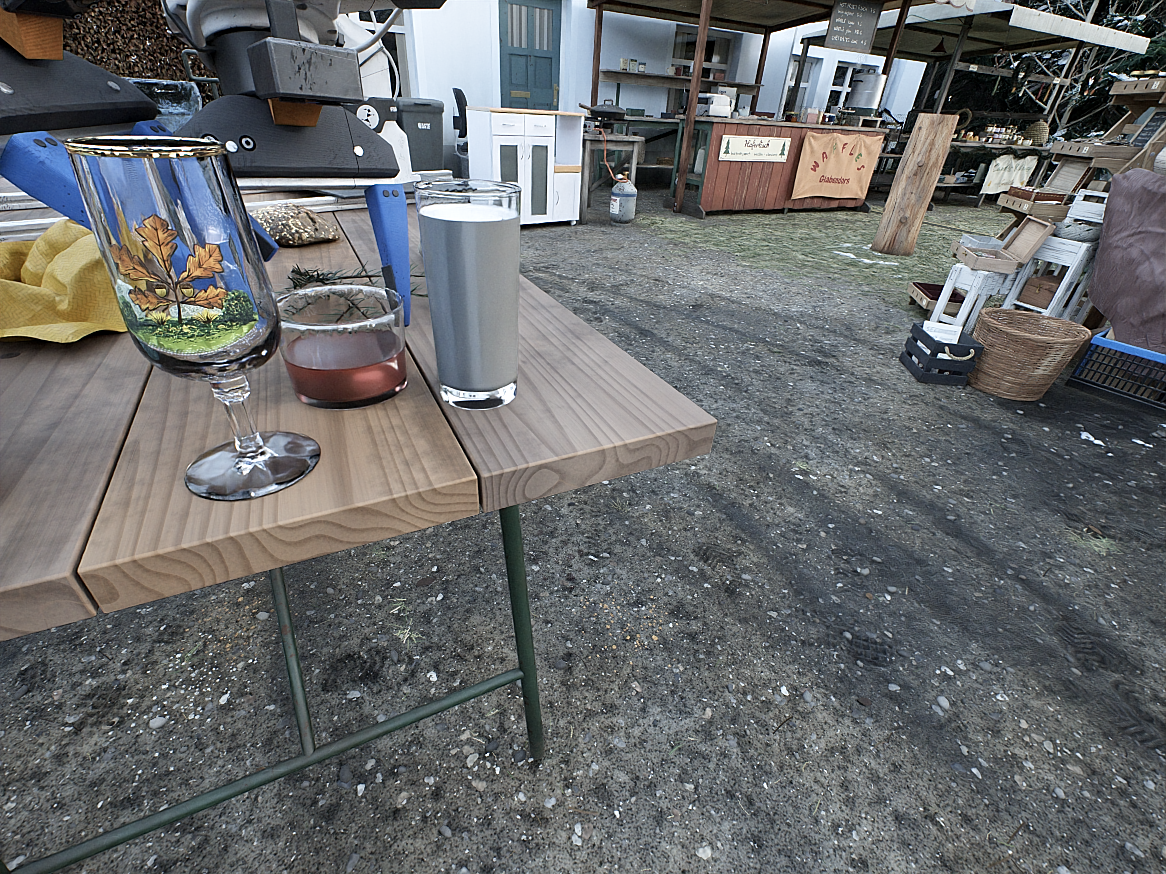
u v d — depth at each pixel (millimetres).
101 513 253
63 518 248
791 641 1121
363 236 757
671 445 356
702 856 788
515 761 883
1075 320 2578
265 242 349
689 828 817
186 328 220
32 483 268
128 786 821
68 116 273
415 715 716
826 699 1013
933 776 904
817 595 1233
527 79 6558
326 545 272
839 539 1403
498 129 3944
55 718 901
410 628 1093
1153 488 1698
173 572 242
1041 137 7615
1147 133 2484
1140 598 1286
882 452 1788
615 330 2613
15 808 788
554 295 3028
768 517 1463
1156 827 857
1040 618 1214
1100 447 1904
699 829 817
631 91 7055
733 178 5498
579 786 859
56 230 438
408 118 5628
